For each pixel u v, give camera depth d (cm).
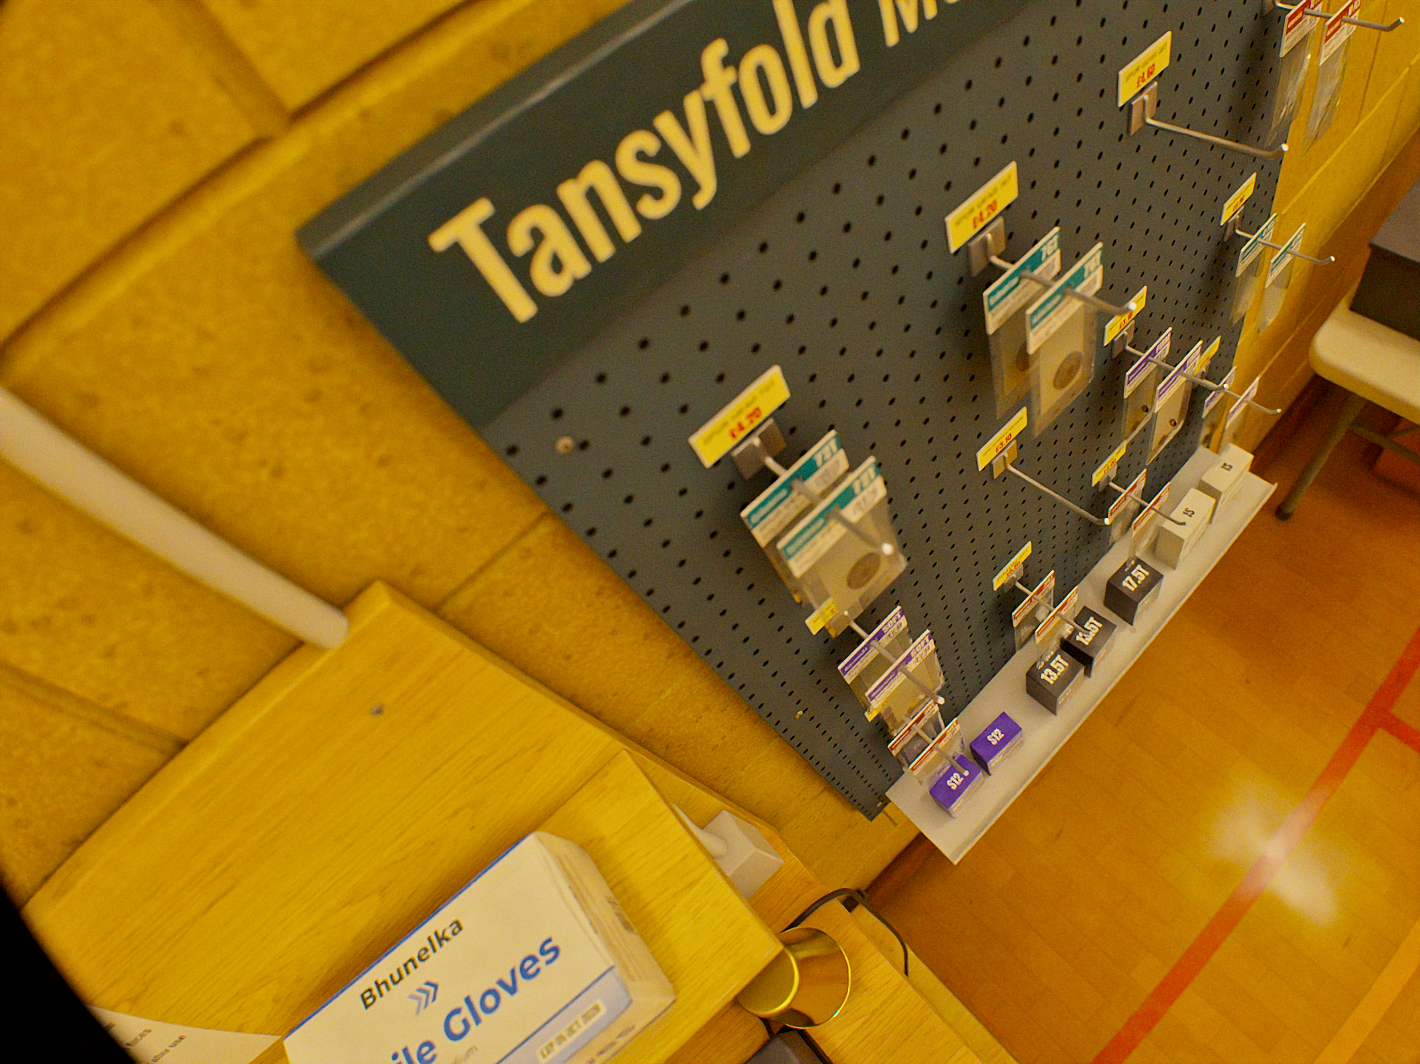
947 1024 70.2
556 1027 38.6
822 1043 71.1
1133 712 159.6
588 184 29.5
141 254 23.4
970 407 60.8
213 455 28.1
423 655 37.4
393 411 32.3
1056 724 101.9
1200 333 90.4
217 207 24.2
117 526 24.9
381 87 25.8
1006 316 50.5
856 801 96.0
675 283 35.3
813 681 68.2
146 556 28.0
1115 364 76.8
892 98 37.6
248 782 33.9
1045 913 142.4
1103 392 78.5
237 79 23.0
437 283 27.6
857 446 52.8
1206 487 106.6
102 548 26.7
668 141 30.8
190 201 23.8
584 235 30.6
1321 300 142.0
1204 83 59.3
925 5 35.8
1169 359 87.4
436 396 33.3
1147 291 72.7
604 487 39.0
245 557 29.7
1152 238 67.4
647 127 29.9
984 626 92.7
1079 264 46.8
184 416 26.6
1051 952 138.2
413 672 37.6
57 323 22.6
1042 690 98.5
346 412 30.9
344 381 30.2
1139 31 49.5
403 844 43.7
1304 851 135.5
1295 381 163.2
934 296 49.6
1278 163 80.1
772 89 32.8
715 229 34.7
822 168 37.6
